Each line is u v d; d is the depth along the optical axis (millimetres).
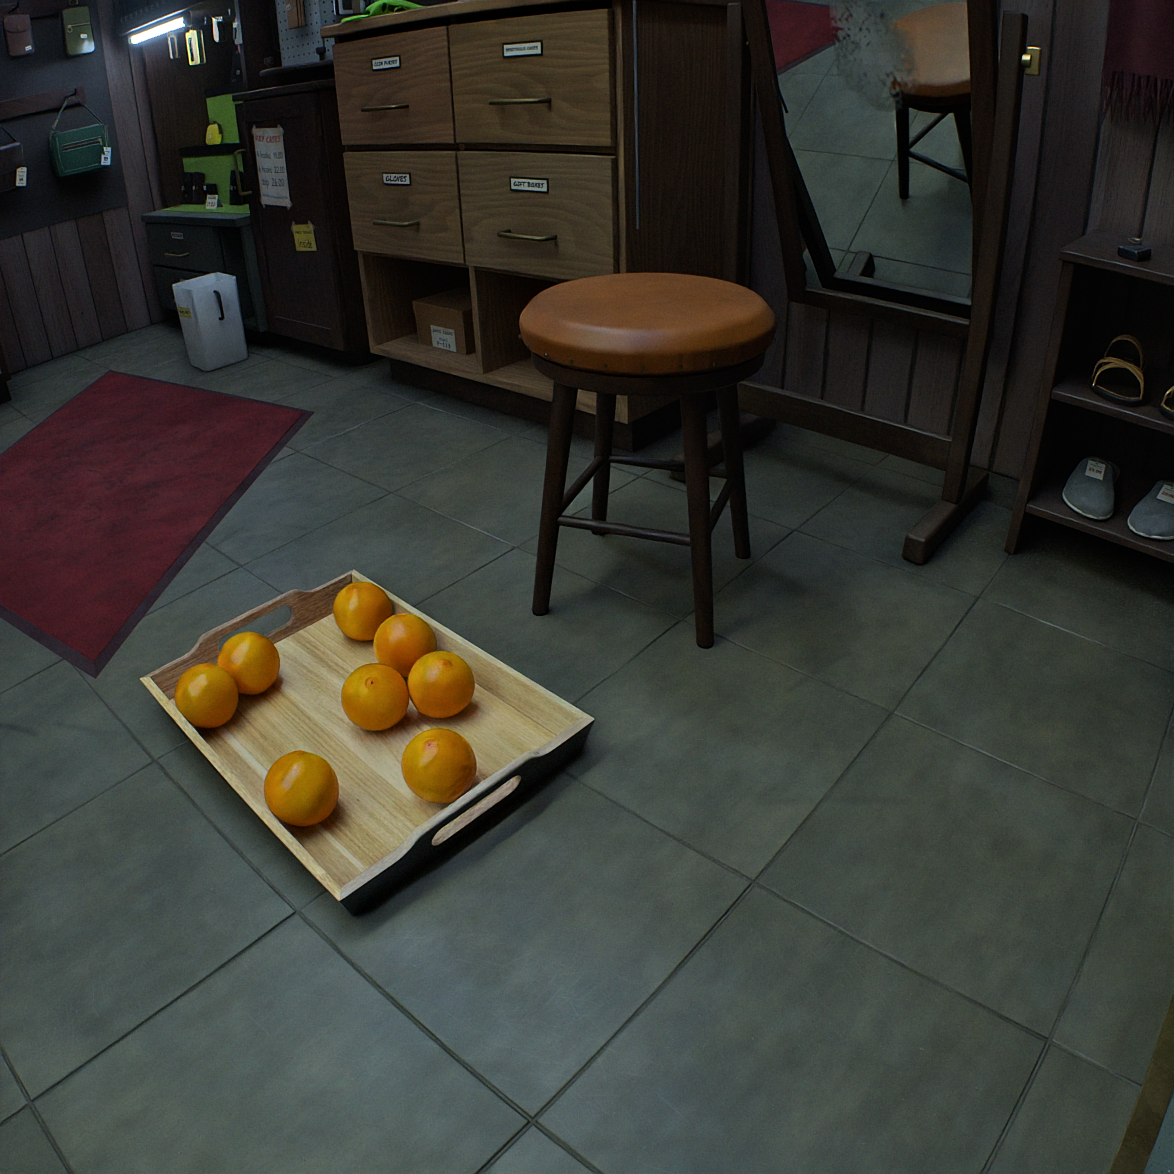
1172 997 685
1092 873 826
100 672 1175
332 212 2009
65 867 871
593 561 1390
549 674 1155
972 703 1070
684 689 1120
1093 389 1194
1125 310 1316
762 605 1273
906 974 751
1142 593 1263
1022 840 875
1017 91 1042
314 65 1858
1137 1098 609
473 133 1539
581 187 1440
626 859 891
